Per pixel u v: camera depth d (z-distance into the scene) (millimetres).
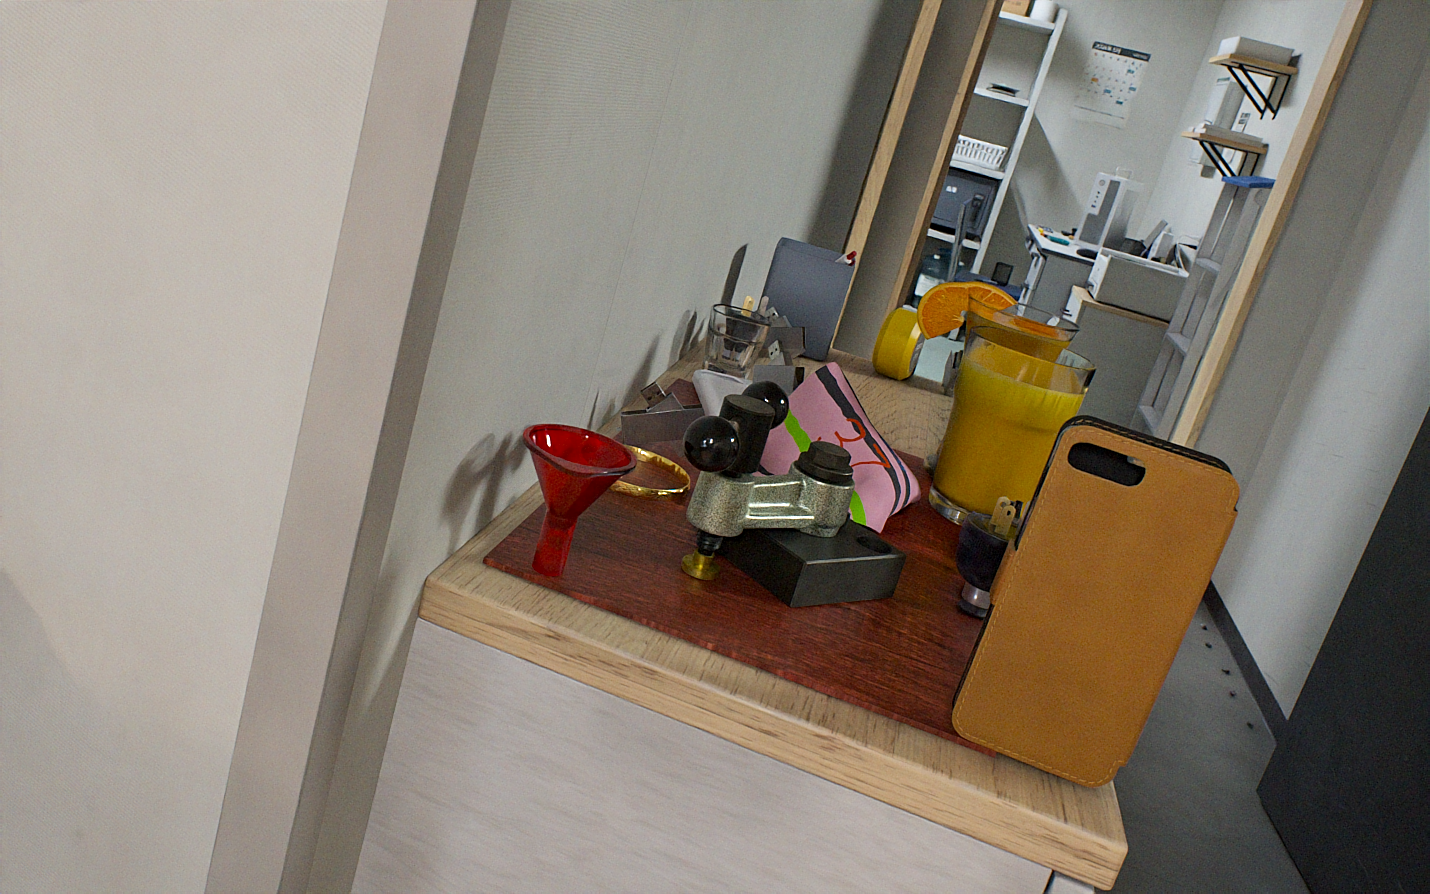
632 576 587
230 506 458
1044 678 500
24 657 500
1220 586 3503
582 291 650
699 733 519
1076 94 6718
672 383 952
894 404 1068
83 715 496
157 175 442
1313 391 3274
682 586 591
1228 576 3463
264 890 482
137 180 445
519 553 580
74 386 469
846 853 509
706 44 751
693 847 530
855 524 659
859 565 615
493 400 558
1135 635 487
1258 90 4615
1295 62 4577
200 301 446
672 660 525
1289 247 3412
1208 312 4159
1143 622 485
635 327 815
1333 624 2399
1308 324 3432
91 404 468
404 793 568
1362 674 2240
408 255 416
